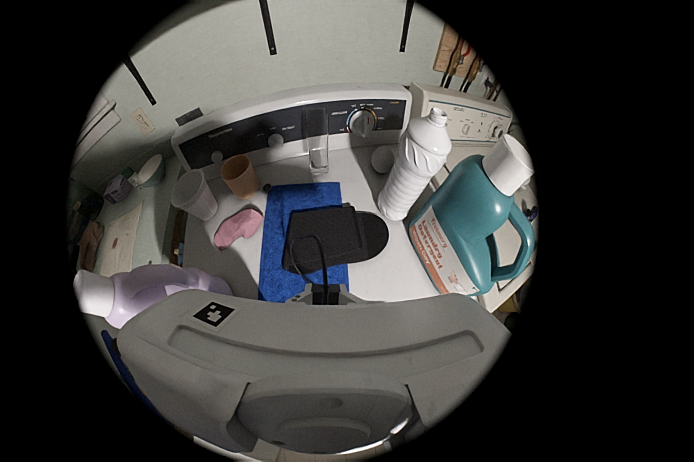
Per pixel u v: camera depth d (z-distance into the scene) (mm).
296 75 472
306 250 354
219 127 389
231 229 409
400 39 347
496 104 361
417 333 58
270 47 370
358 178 441
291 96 377
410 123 210
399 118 425
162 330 55
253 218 396
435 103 373
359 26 325
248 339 63
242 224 393
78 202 423
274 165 491
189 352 51
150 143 527
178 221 575
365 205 405
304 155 495
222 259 384
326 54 413
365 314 79
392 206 339
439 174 424
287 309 88
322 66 451
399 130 456
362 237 360
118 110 346
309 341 64
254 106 378
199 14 227
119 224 491
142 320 51
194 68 362
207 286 255
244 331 68
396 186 296
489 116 376
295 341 64
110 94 283
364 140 479
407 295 304
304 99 377
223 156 455
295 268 348
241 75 434
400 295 307
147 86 339
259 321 76
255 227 397
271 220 409
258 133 425
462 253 202
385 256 347
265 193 450
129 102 348
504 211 129
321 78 491
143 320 51
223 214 438
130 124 416
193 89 422
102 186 562
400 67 443
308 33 347
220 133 402
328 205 410
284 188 445
